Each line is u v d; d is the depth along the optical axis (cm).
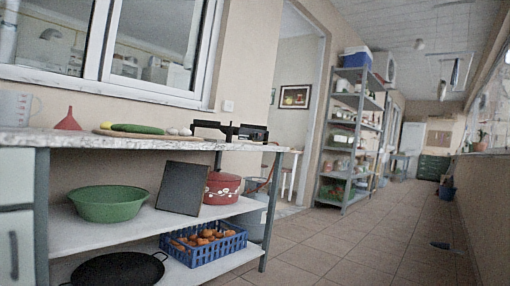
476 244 164.1
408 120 698.6
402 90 619.2
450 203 370.9
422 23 275.7
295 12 224.7
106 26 110.3
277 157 131.2
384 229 227.1
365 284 129.8
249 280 126.5
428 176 652.6
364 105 319.3
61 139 53.3
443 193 393.2
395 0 237.9
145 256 110.9
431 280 136.4
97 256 103.5
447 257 169.9
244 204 127.9
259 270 136.0
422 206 336.4
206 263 113.8
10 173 47.2
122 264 103.0
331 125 302.1
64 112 94.1
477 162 244.3
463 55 348.4
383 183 471.3
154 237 135.4
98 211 79.4
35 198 52.5
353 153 260.1
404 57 393.1
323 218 249.5
